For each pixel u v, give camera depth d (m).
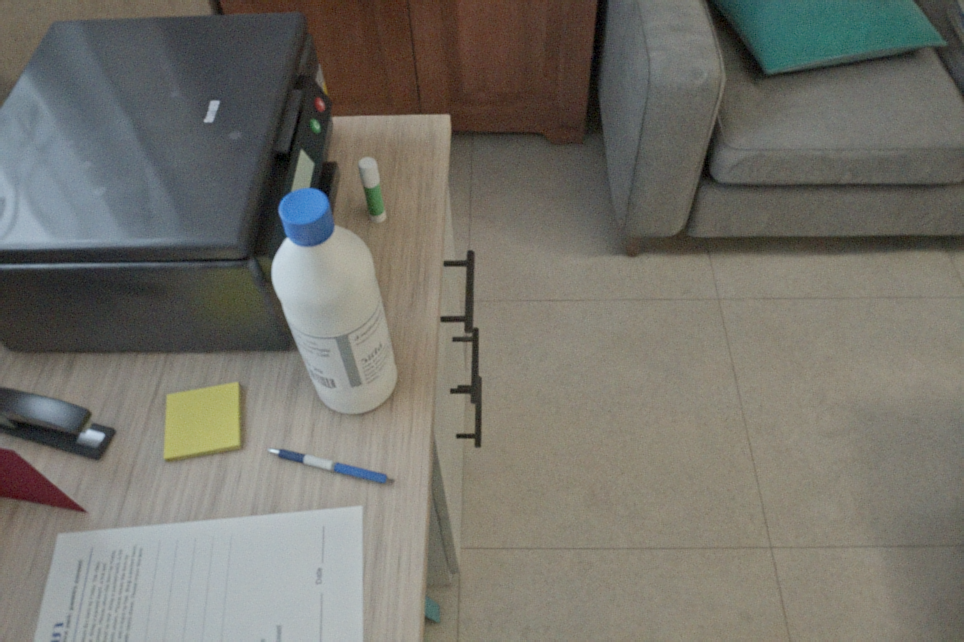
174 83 0.830
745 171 1.537
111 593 0.684
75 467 0.760
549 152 2.107
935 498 1.482
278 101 0.807
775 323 1.743
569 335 1.741
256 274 0.723
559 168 2.068
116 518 0.727
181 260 0.713
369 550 0.702
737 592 1.390
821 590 1.386
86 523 0.725
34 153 0.769
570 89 1.946
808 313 1.757
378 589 0.680
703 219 1.695
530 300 1.804
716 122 1.555
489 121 2.035
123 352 0.843
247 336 0.806
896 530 1.447
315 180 0.826
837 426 1.583
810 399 1.623
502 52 1.860
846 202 1.644
